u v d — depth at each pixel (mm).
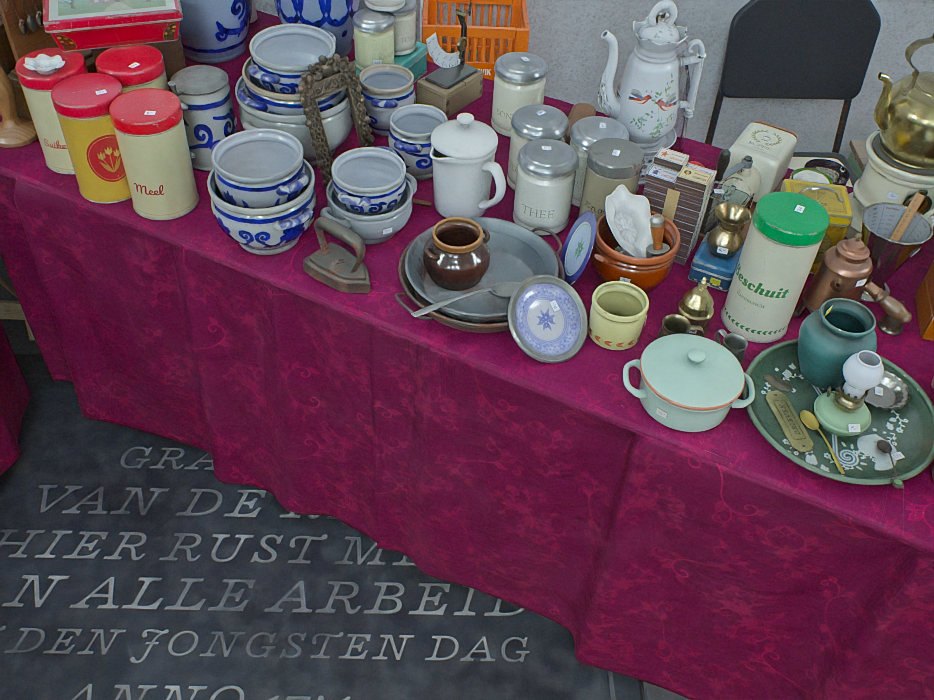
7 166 1856
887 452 1375
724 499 1421
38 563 2072
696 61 1765
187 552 2107
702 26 2431
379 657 1945
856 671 1494
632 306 1569
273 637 1968
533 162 1666
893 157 1631
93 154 1701
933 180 1605
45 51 1766
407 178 1746
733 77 2404
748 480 1378
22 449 2298
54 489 2216
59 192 1805
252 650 1945
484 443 1653
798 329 1602
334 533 2159
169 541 2126
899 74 2528
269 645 1955
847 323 1487
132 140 1627
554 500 1671
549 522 1726
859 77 2418
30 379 2465
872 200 1694
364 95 1922
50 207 1836
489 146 1680
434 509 1839
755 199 1821
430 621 2009
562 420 1510
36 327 2242
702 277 1666
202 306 1799
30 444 2310
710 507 1449
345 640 1969
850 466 1374
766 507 1399
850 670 1498
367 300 1612
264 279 1653
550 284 1541
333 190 1710
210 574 2069
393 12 2021
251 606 2017
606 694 1907
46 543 2110
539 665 1946
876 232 1648
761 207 1450
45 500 2193
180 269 1745
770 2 2294
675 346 1438
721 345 1461
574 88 2559
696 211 1631
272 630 1979
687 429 1413
